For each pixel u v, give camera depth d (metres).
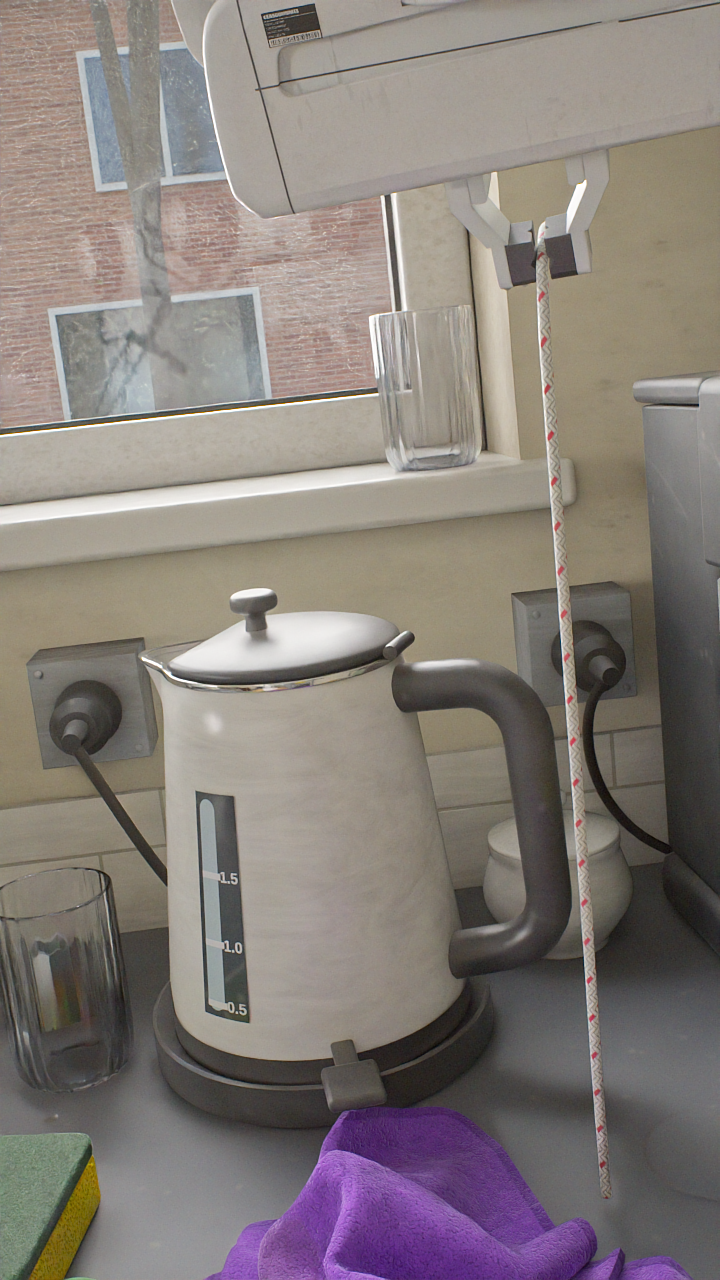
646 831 0.841
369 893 0.581
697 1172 0.526
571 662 0.460
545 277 0.441
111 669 0.764
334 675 0.567
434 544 0.810
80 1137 0.544
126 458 0.907
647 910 0.775
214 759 0.575
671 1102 0.576
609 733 0.826
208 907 0.589
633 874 0.831
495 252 0.443
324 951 0.577
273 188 0.428
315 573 0.808
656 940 0.735
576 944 0.715
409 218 0.889
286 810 0.568
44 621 0.801
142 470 0.910
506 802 0.829
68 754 0.773
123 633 0.807
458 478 0.773
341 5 0.386
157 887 0.823
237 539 0.771
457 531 0.809
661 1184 0.521
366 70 0.400
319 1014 0.581
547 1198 0.520
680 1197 0.511
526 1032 0.650
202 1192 0.548
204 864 0.587
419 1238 0.455
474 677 0.577
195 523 0.766
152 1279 0.497
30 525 0.760
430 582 0.815
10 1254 0.473
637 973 0.699
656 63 0.385
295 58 0.401
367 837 0.579
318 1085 0.581
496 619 0.823
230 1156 0.572
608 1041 0.633
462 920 0.790
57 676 0.762
